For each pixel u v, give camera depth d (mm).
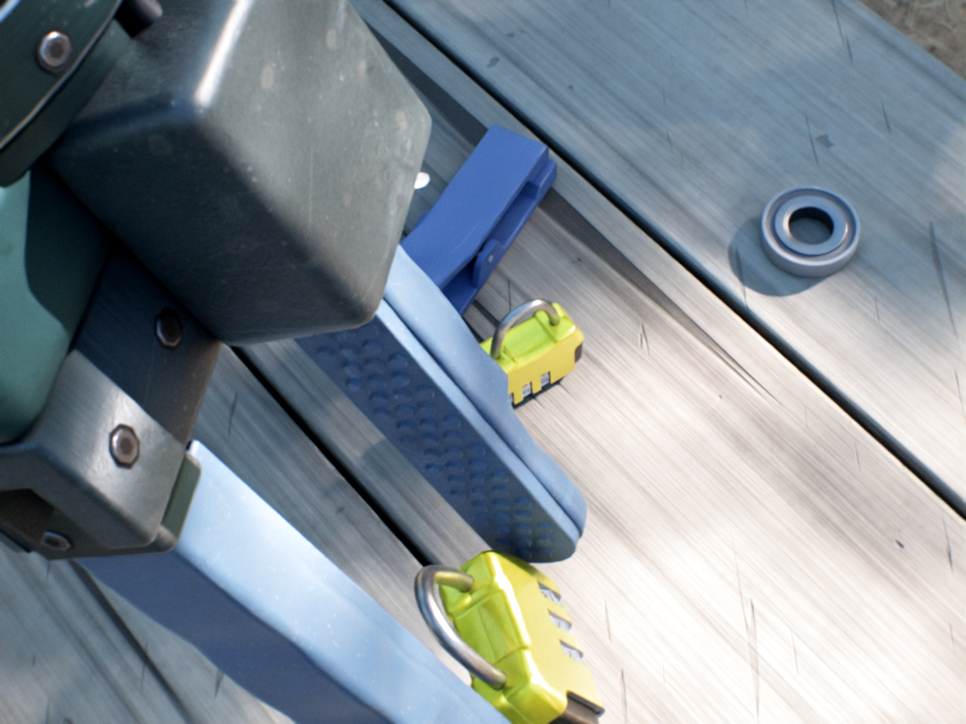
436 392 237
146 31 153
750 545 434
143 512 160
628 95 521
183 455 167
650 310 476
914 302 472
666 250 495
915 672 412
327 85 161
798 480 443
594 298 480
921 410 453
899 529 433
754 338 469
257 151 149
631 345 470
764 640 419
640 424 456
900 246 483
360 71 167
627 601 428
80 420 153
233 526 187
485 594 260
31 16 140
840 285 477
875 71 520
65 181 153
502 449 251
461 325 244
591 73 528
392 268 228
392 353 231
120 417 159
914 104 512
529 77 528
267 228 153
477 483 257
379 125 169
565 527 267
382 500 449
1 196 147
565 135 514
